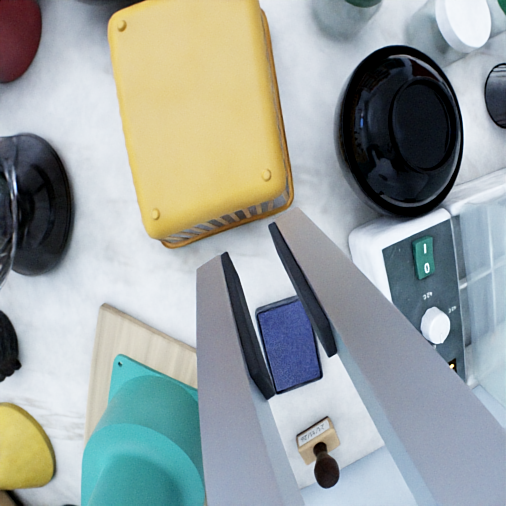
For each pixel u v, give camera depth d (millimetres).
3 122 151
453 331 282
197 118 160
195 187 173
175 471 216
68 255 210
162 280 252
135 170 156
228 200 183
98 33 165
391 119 183
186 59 146
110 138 199
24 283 197
